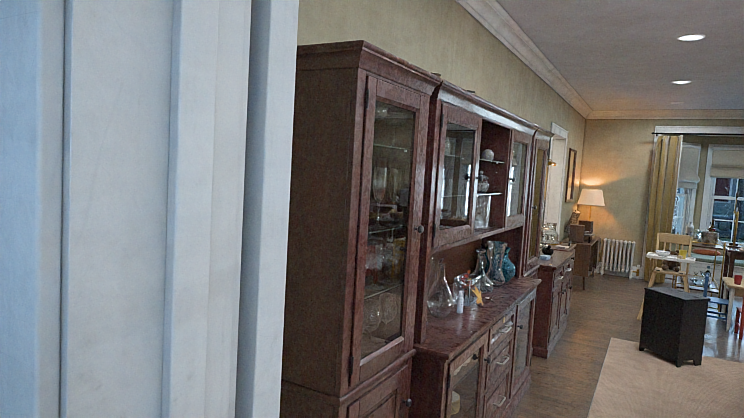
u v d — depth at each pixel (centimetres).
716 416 342.0
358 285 164.4
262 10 44.5
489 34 369.8
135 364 35.4
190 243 37.3
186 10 35.1
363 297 168.0
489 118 273.1
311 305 166.3
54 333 30.9
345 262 159.0
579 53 470.0
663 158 772.0
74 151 30.4
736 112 746.5
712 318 599.8
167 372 37.0
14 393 31.5
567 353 449.8
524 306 335.7
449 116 220.7
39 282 29.9
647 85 603.6
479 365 258.4
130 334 34.8
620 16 358.2
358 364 169.1
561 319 491.6
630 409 344.9
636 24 374.1
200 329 38.8
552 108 600.5
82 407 32.3
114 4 31.7
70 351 31.3
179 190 36.0
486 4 336.5
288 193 47.6
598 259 801.9
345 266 159.0
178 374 37.4
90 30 30.6
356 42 150.0
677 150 767.3
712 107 740.2
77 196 30.8
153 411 37.0
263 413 47.6
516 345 324.9
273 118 45.2
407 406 201.7
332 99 159.3
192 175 36.9
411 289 201.7
